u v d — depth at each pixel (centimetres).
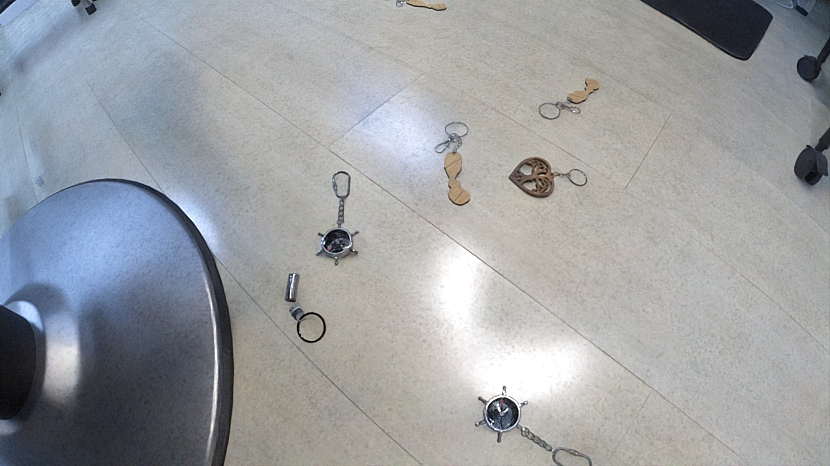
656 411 34.0
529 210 45.4
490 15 65.0
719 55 60.9
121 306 38.5
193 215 47.1
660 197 45.7
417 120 52.7
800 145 50.1
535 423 34.6
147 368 35.5
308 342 38.9
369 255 43.5
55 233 44.1
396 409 35.8
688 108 53.4
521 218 45.0
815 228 42.5
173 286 40.3
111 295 39.1
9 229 46.3
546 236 43.7
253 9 70.9
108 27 77.1
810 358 34.2
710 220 43.9
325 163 49.9
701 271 40.7
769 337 36.2
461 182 47.6
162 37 69.7
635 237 43.2
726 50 60.6
